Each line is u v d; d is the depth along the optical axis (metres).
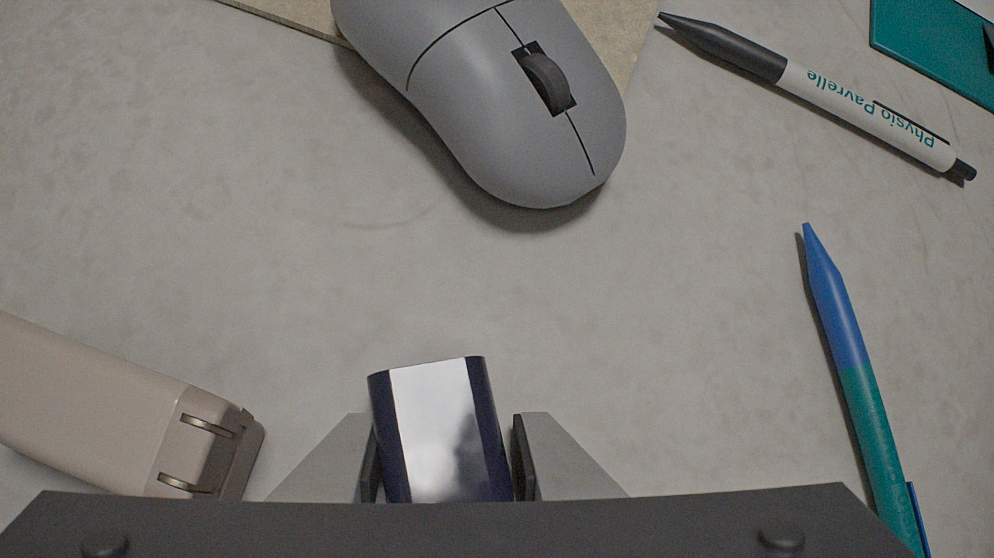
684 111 0.224
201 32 0.206
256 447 0.164
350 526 0.083
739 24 0.242
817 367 0.201
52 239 0.177
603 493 0.130
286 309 0.182
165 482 0.120
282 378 0.175
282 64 0.206
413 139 0.204
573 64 0.180
